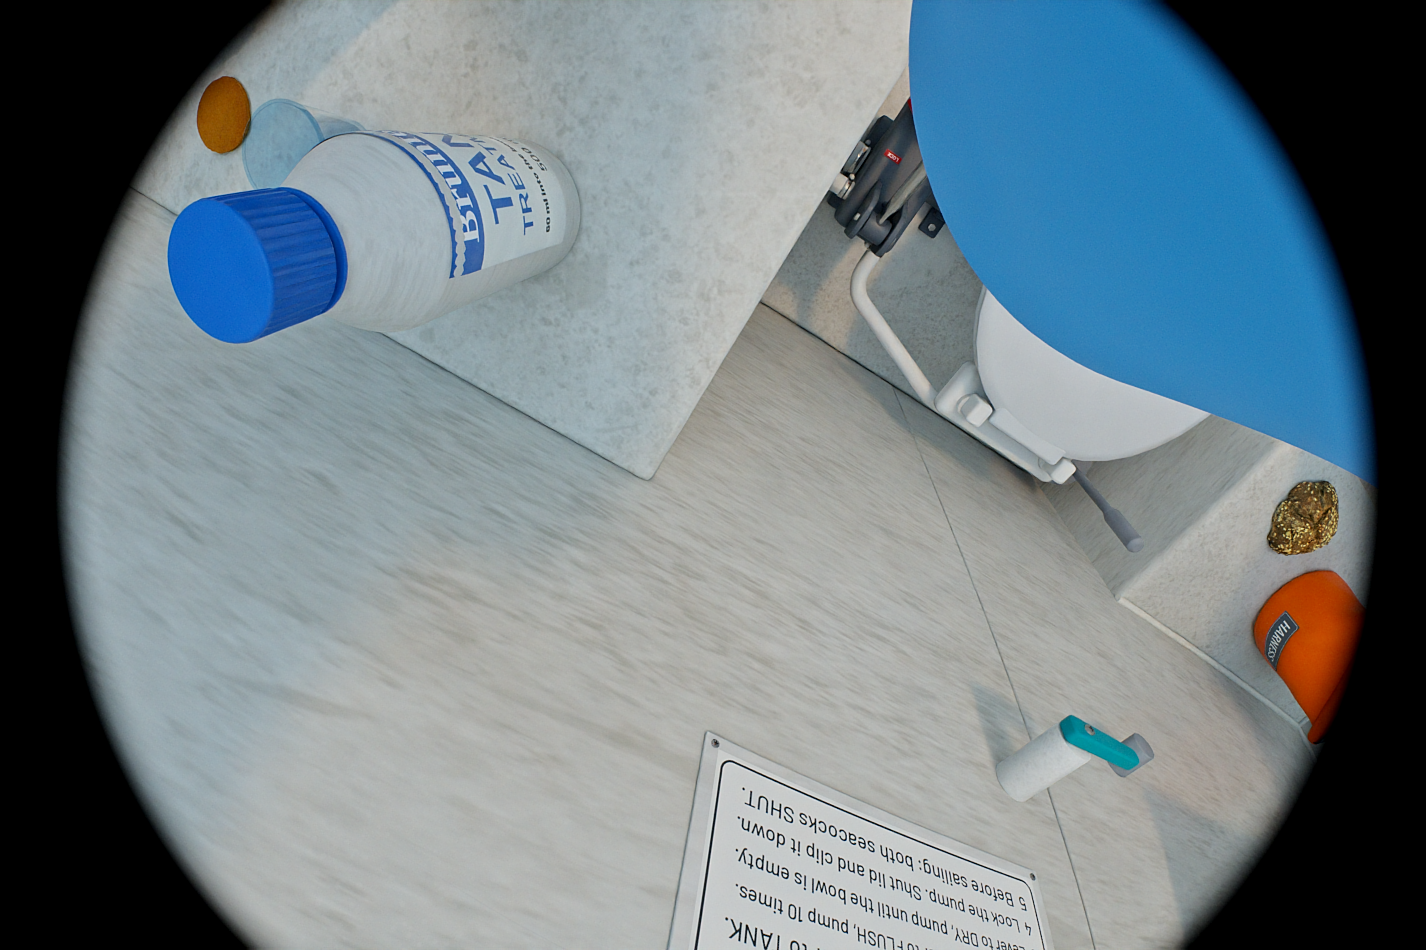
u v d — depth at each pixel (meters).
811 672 0.329
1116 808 0.381
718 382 0.603
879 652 0.380
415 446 0.301
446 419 0.331
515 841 0.184
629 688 0.257
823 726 0.301
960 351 0.994
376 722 0.189
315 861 0.148
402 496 0.271
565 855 0.189
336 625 0.207
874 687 0.349
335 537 0.234
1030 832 0.317
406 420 0.312
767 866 0.221
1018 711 0.414
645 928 0.182
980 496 0.797
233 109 0.288
